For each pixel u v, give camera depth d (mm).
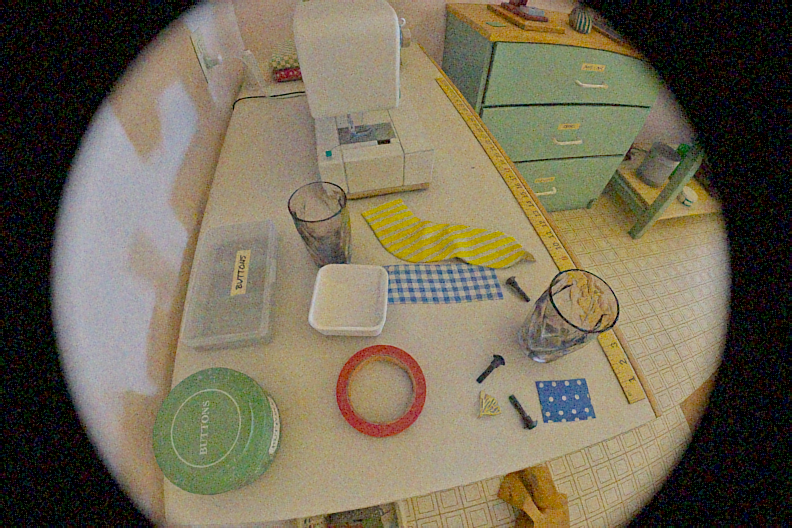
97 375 266
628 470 881
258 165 609
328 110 406
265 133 679
